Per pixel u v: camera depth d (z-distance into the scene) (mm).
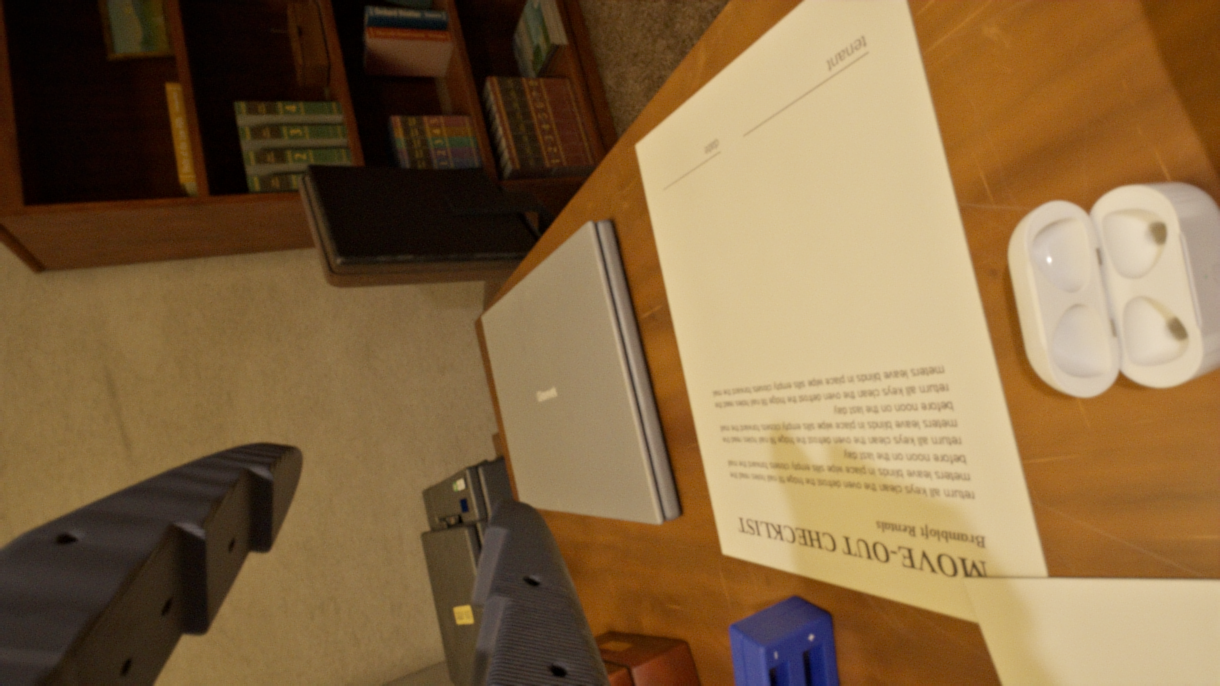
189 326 1650
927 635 296
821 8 293
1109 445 218
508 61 2229
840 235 303
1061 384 179
